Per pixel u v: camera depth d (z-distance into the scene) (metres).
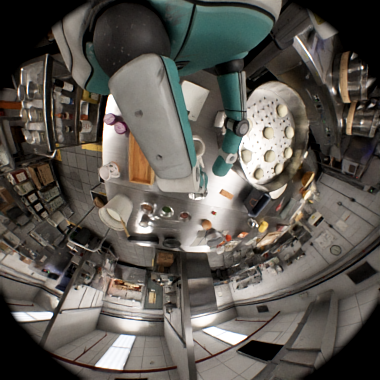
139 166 0.497
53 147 0.293
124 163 0.481
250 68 0.309
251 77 0.630
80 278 1.074
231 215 0.810
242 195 0.703
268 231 1.181
